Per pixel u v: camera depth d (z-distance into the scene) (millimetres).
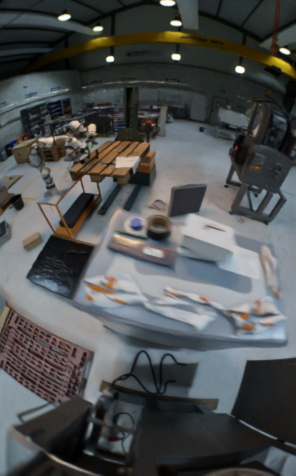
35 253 2125
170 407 1028
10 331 1259
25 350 1177
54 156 3901
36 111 5399
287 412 329
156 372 1362
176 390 1237
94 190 3095
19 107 4240
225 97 6879
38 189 3149
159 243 694
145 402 980
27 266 1977
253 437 327
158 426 566
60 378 1111
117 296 519
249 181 2275
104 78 6973
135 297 515
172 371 1373
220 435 431
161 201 2918
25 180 3455
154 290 568
